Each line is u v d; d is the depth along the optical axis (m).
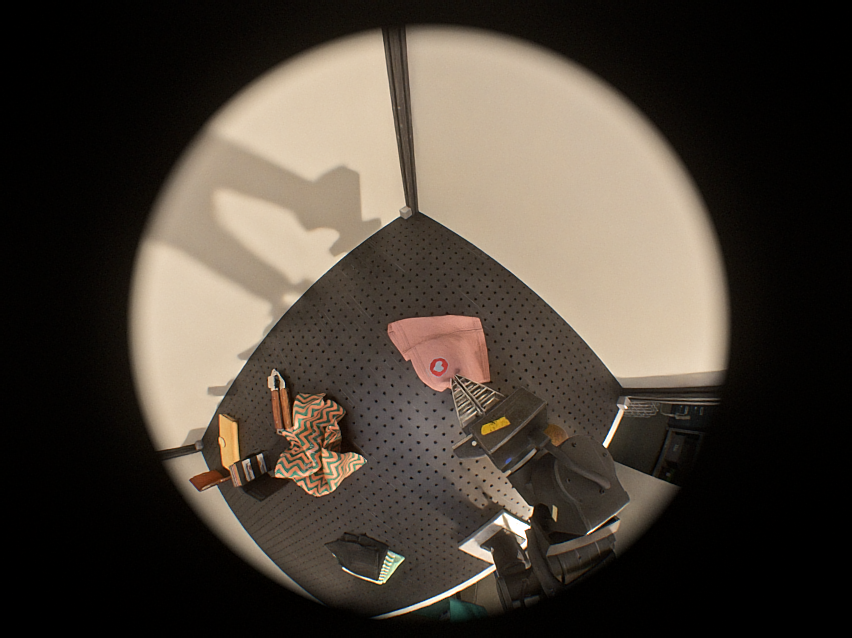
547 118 0.100
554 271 0.296
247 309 0.270
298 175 0.188
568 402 0.303
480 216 0.336
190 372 0.177
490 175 0.237
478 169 0.242
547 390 0.315
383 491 0.255
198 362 0.194
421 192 0.397
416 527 0.224
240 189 0.128
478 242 0.409
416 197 0.419
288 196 0.203
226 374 0.284
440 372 0.258
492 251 0.397
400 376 0.344
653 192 0.071
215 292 0.183
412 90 0.149
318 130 0.148
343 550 0.178
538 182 0.189
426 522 0.229
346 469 0.246
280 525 0.189
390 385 0.327
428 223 0.457
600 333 0.287
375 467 0.273
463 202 0.336
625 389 0.284
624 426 0.902
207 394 0.238
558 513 0.064
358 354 0.346
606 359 0.309
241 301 0.247
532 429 0.111
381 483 0.262
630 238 0.133
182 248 0.095
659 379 0.181
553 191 0.183
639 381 0.237
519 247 0.325
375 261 0.417
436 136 0.225
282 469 0.183
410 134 0.241
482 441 0.108
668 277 0.107
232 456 0.229
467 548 0.190
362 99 0.141
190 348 0.167
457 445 0.183
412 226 0.454
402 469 0.273
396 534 0.216
